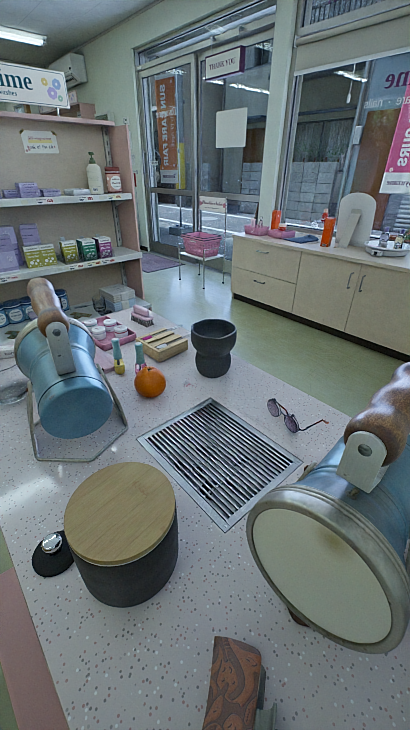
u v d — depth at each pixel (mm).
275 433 504
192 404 565
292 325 2590
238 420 530
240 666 241
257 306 2923
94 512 283
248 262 2772
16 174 1704
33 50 4509
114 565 252
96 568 254
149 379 556
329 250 2245
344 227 2366
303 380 1923
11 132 1622
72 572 330
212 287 3399
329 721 242
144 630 289
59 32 3898
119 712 246
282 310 2723
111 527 271
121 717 244
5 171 1668
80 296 2206
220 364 613
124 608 304
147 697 253
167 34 3238
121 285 2202
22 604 549
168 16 3100
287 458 463
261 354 2187
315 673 265
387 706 249
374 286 2050
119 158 1903
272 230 2650
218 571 332
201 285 3455
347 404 1730
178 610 302
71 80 4505
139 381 559
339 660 272
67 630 289
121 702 250
